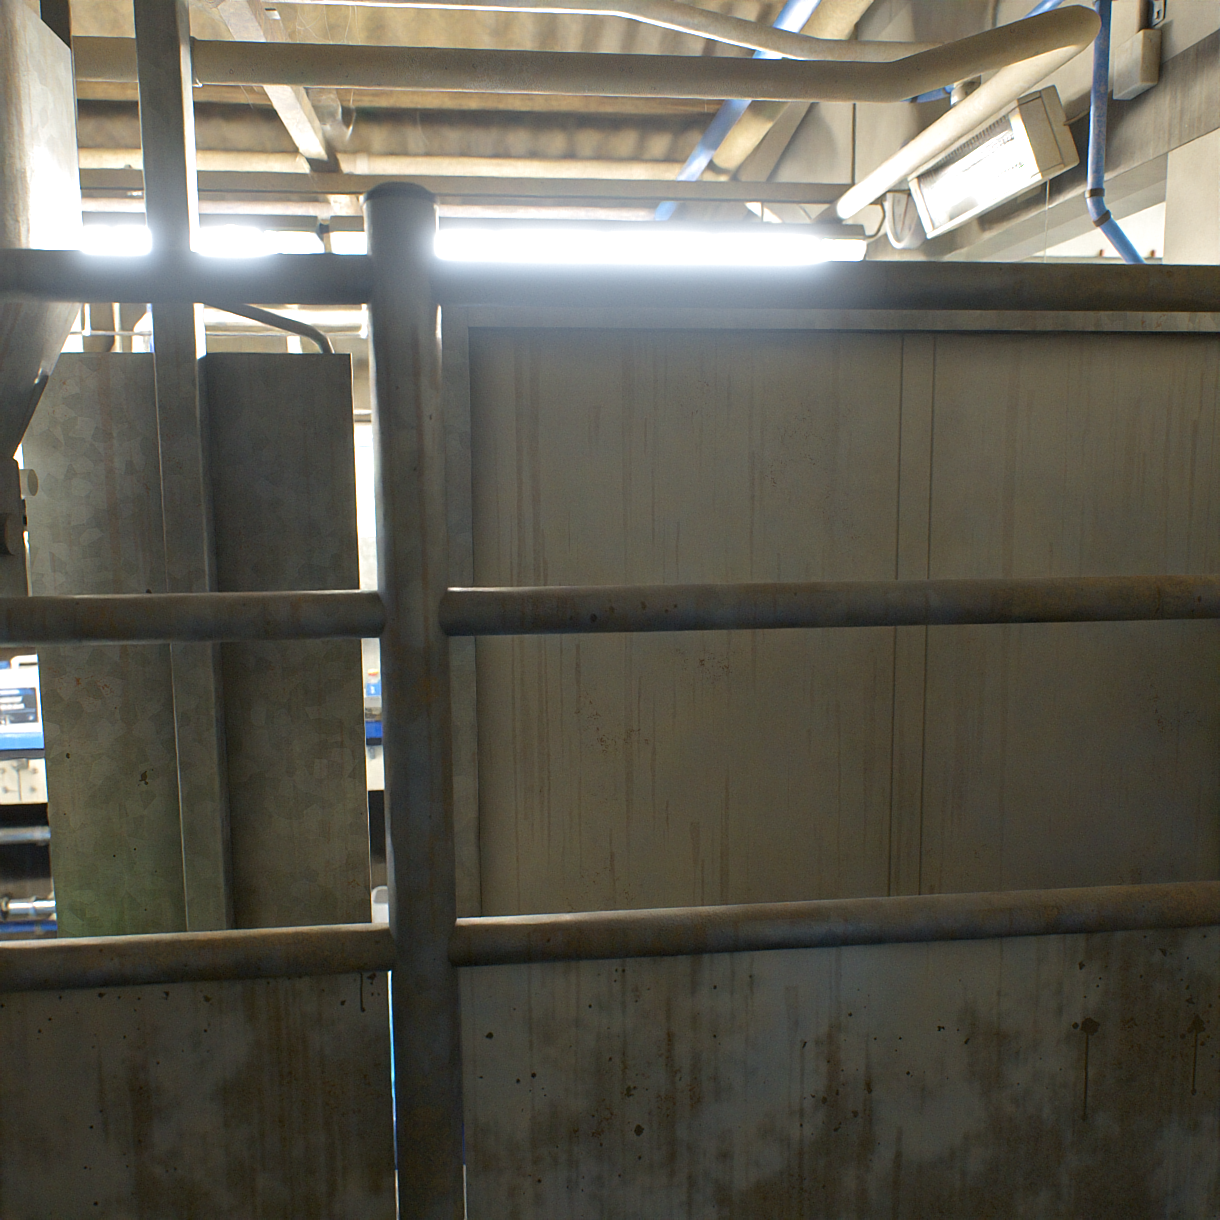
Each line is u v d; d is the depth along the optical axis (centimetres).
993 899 104.6
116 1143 99.0
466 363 138.9
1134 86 188.5
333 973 98.3
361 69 141.3
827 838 155.8
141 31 127.3
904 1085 106.8
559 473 145.5
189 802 138.7
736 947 101.5
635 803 152.1
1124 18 196.8
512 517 145.5
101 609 91.7
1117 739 158.8
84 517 137.9
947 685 154.9
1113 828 160.4
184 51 129.9
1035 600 100.2
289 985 99.0
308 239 254.8
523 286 92.1
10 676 395.0
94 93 382.6
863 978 104.9
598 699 149.7
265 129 442.5
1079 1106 109.1
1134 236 370.5
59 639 91.8
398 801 95.7
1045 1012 107.5
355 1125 101.2
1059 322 146.6
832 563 151.0
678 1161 105.2
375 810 427.1
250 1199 101.0
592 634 148.6
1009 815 158.4
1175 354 152.6
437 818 96.3
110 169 252.8
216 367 137.5
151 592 139.9
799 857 155.7
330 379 139.1
